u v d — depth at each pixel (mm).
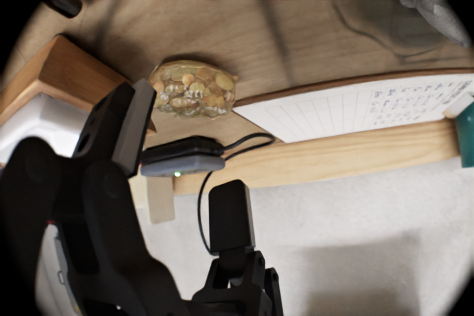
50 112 66
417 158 332
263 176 462
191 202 561
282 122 275
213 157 333
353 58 138
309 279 421
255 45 123
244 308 85
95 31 83
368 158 376
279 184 447
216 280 100
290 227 451
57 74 66
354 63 145
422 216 333
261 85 179
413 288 316
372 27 100
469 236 268
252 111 226
